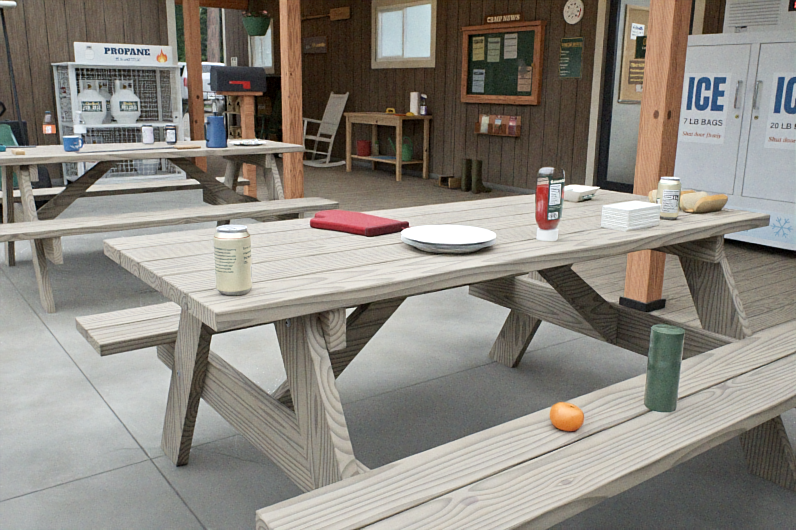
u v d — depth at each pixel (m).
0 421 2.474
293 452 1.598
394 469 1.338
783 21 4.940
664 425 1.528
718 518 1.969
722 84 5.198
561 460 1.378
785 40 4.811
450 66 8.618
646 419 1.554
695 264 2.264
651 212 2.033
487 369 2.989
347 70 10.416
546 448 1.423
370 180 8.937
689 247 2.230
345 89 10.522
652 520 1.955
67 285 4.141
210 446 2.323
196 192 7.756
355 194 7.766
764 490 2.110
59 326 3.444
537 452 1.407
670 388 1.576
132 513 1.955
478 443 1.440
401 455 2.280
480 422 2.514
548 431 1.494
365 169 10.111
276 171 4.556
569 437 1.469
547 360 3.096
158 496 2.038
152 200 7.187
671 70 3.519
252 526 1.905
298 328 1.416
